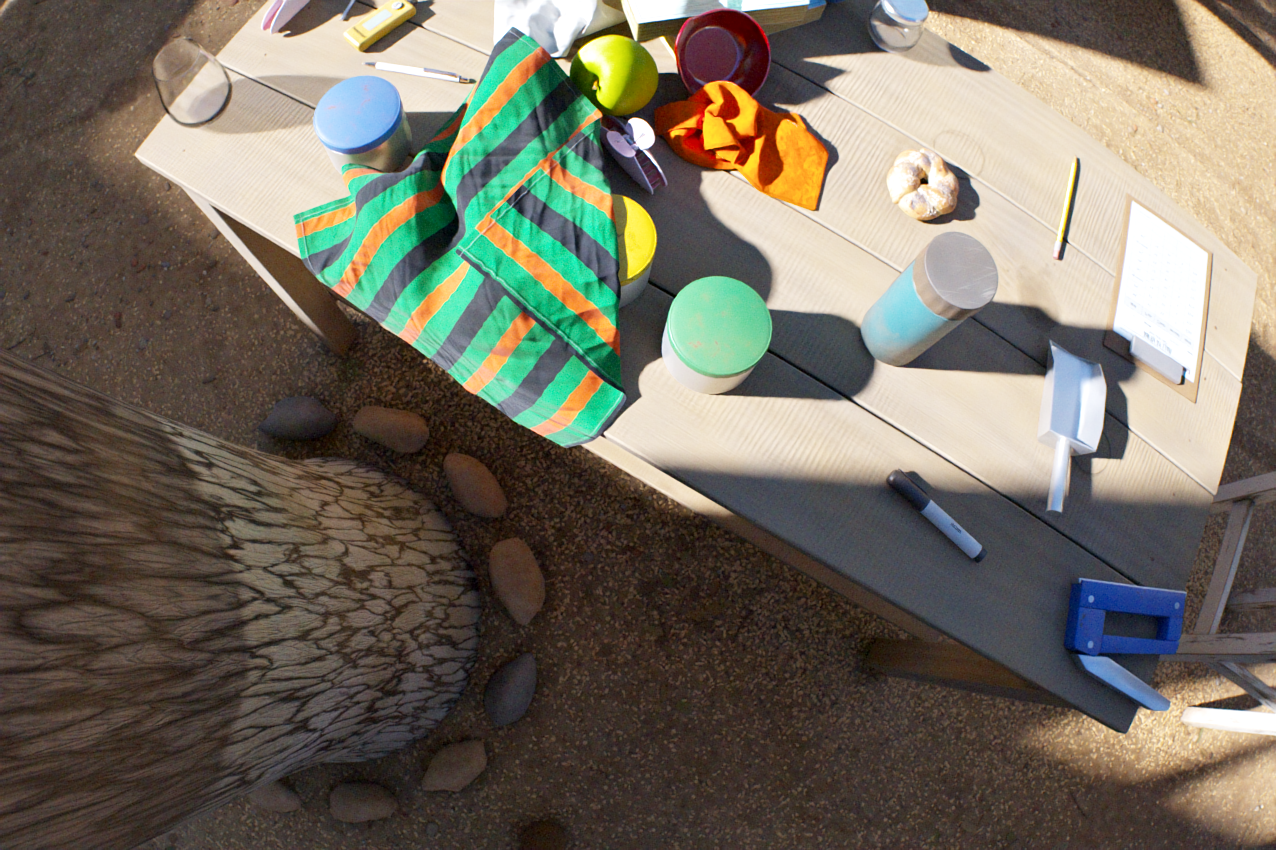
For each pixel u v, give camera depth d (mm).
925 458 806
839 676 1524
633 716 1494
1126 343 845
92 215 1685
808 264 849
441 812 1433
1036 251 869
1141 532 797
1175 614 752
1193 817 1451
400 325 849
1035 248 869
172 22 1825
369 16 885
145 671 420
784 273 845
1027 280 859
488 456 1595
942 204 845
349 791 1389
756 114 846
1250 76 1996
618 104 814
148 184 1707
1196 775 1477
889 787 1473
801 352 826
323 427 1539
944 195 846
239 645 571
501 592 1457
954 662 1143
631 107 827
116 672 385
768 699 1510
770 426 807
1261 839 1426
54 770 313
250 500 709
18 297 1630
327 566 846
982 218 874
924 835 1449
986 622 769
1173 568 788
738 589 1557
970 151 894
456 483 1510
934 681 1249
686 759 1478
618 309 766
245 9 1834
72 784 333
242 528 647
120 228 1679
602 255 749
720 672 1519
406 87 880
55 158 1721
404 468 1583
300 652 712
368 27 880
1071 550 789
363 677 936
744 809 1458
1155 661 762
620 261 755
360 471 1429
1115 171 906
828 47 918
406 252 771
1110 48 1944
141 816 439
